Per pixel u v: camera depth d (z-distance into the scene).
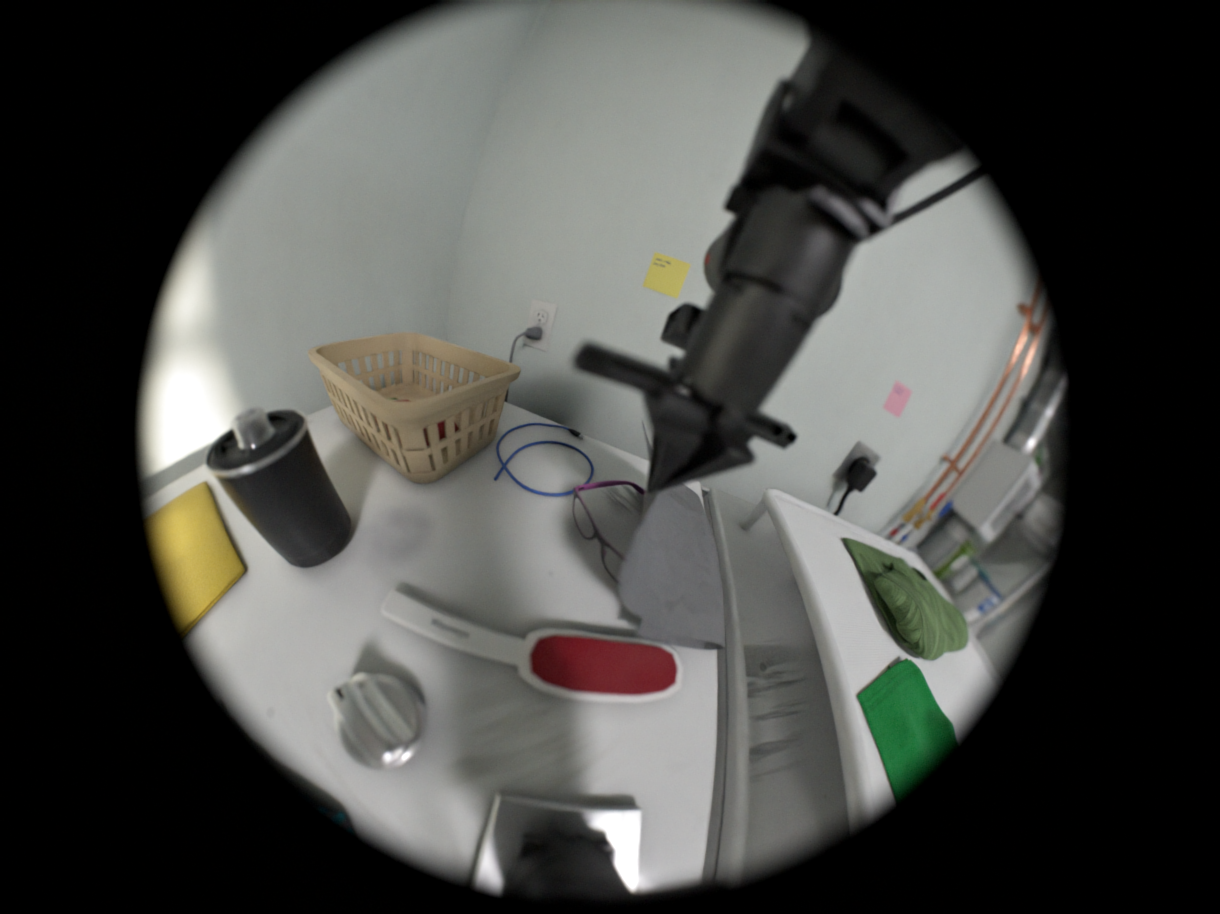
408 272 0.356
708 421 0.119
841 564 0.199
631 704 0.113
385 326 0.369
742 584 0.236
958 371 0.204
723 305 0.089
